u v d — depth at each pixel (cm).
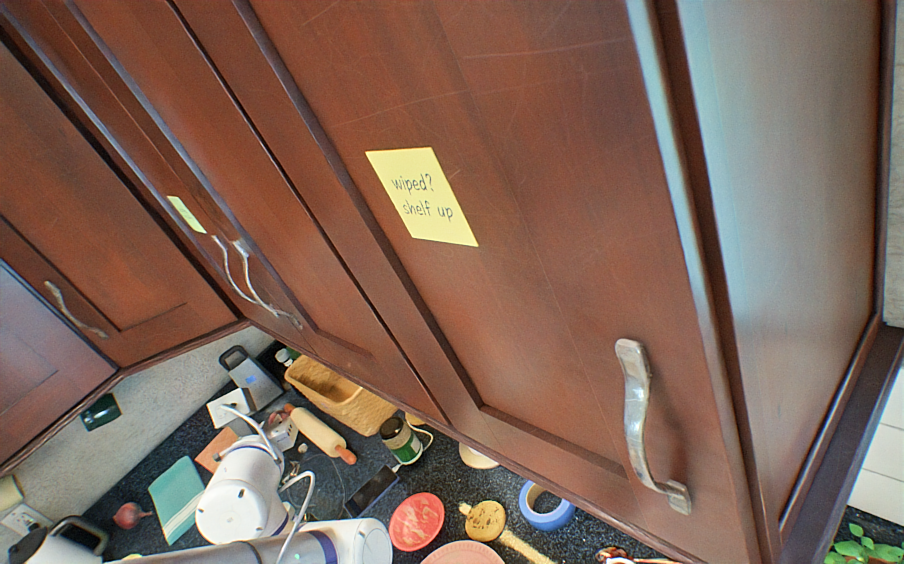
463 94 27.7
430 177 34.9
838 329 45.3
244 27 35.8
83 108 90.6
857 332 50.6
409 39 27.6
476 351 49.7
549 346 39.8
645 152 21.5
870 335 52.4
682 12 19.1
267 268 78.9
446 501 121.8
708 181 22.9
